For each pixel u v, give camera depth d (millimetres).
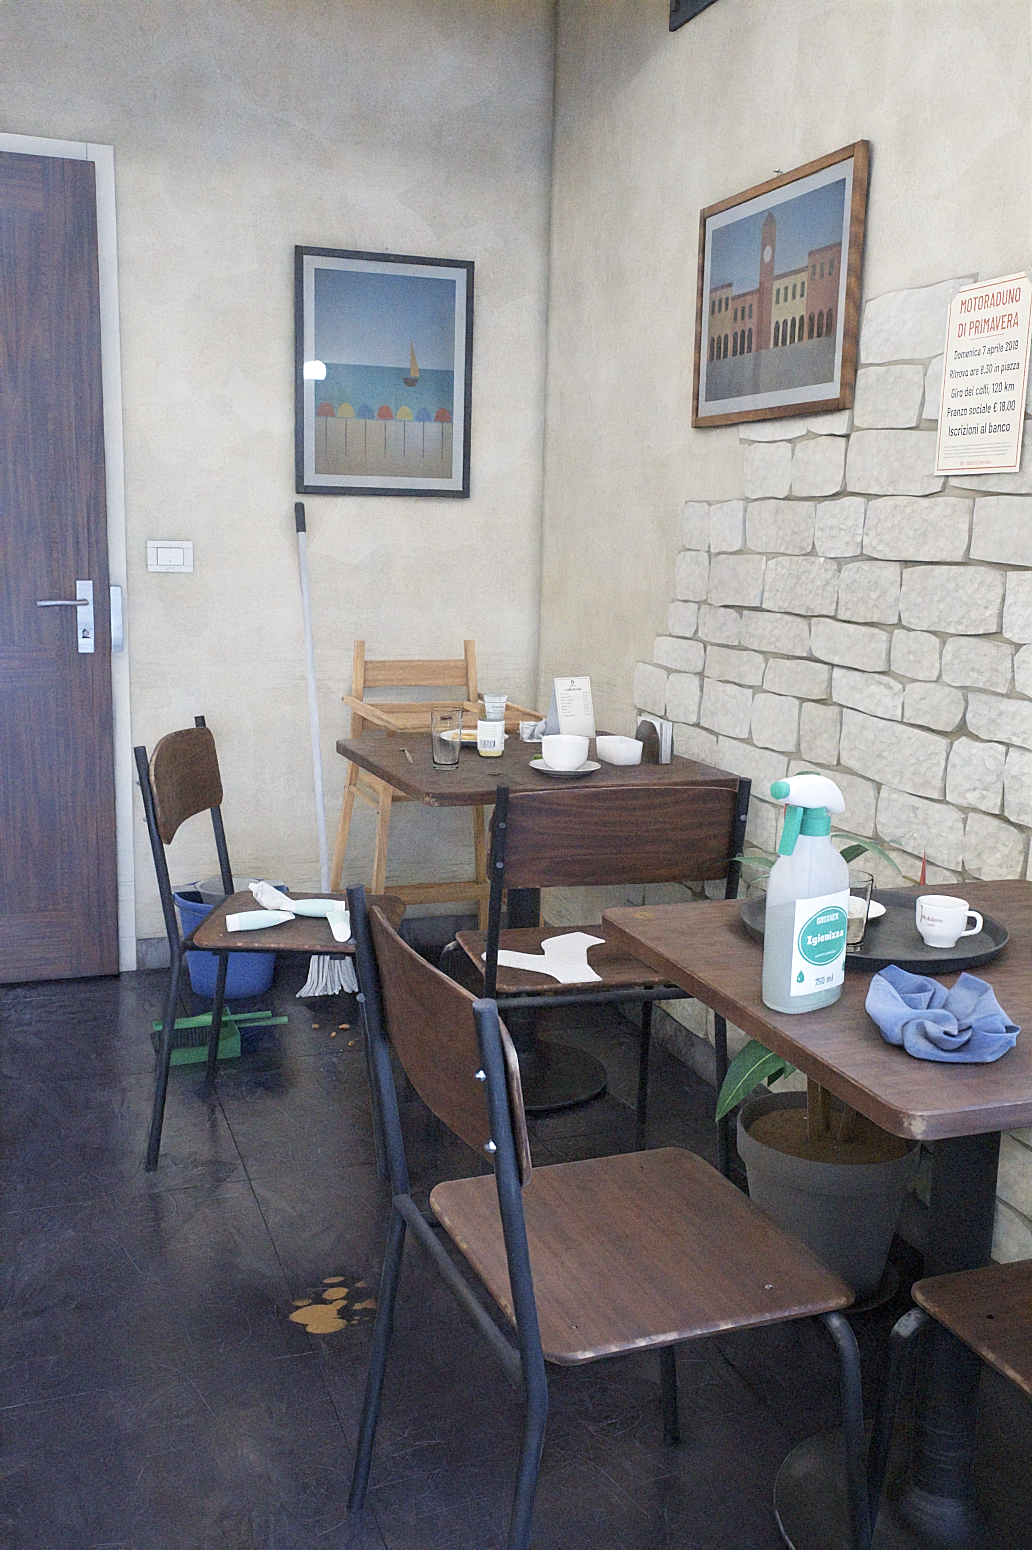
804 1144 2346
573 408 3882
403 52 3787
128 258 3651
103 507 3684
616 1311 1469
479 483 4062
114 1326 2234
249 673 3939
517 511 4115
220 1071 3260
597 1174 1775
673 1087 3227
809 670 2778
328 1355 2167
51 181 3512
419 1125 2992
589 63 3697
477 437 4036
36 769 3744
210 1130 2947
